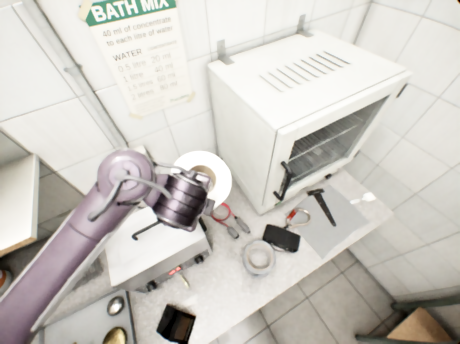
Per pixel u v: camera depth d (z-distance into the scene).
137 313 0.657
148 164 0.258
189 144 0.858
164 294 0.683
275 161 0.512
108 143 0.674
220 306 0.652
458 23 0.606
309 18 0.708
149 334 0.623
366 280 1.441
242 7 0.577
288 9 0.648
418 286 1.147
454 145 0.749
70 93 0.523
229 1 0.550
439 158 0.807
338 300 1.384
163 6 0.487
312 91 0.511
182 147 0.851
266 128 0.477
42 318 0.231
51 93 0.504
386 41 0.800
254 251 0.744
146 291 0.674
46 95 0.502
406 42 0.747
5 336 0.217
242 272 0.706
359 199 0.829
